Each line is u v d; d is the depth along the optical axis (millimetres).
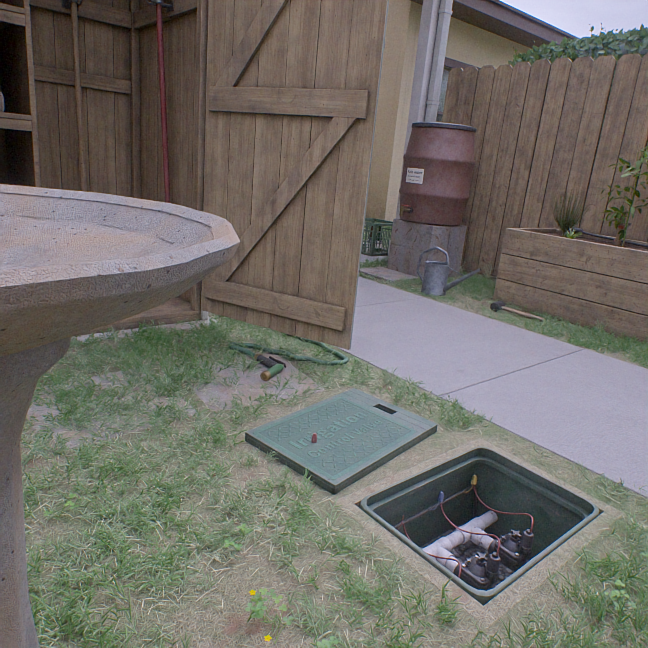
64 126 2510
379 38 1709
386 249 4799
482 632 866
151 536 1047
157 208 585
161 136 2512
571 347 2508
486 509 1568
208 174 2152
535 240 3084
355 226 1888
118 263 279
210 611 901
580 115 3421
